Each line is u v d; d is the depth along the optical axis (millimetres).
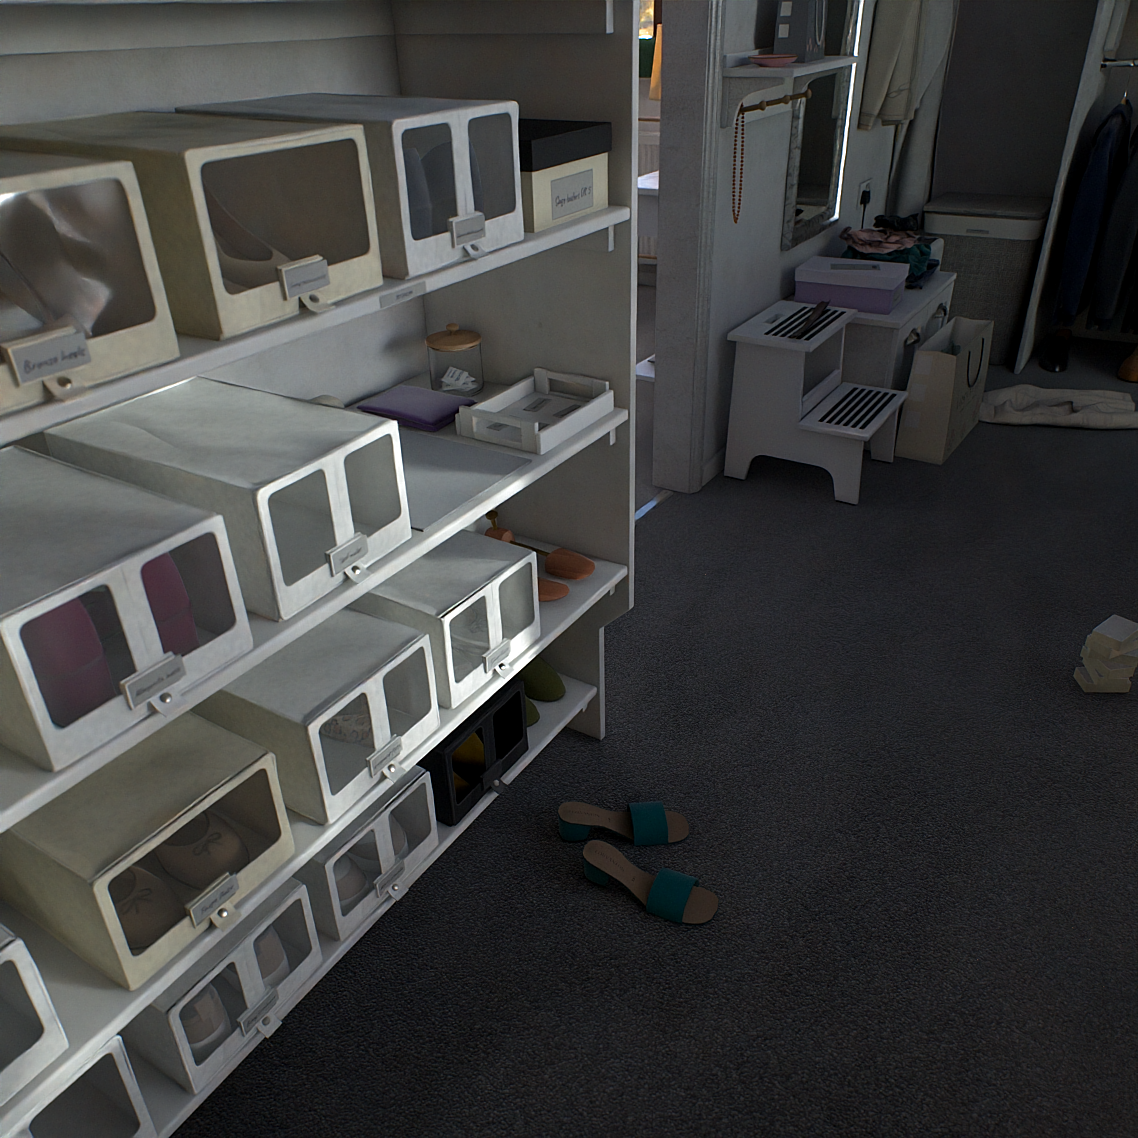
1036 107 3880
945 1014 1442
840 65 2601
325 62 1416
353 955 1553
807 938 1560
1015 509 2815
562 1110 1331
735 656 2224
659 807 1758
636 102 1365
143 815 1008
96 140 946
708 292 2670
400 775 1267
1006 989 1476
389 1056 1405
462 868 1701
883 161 3743
